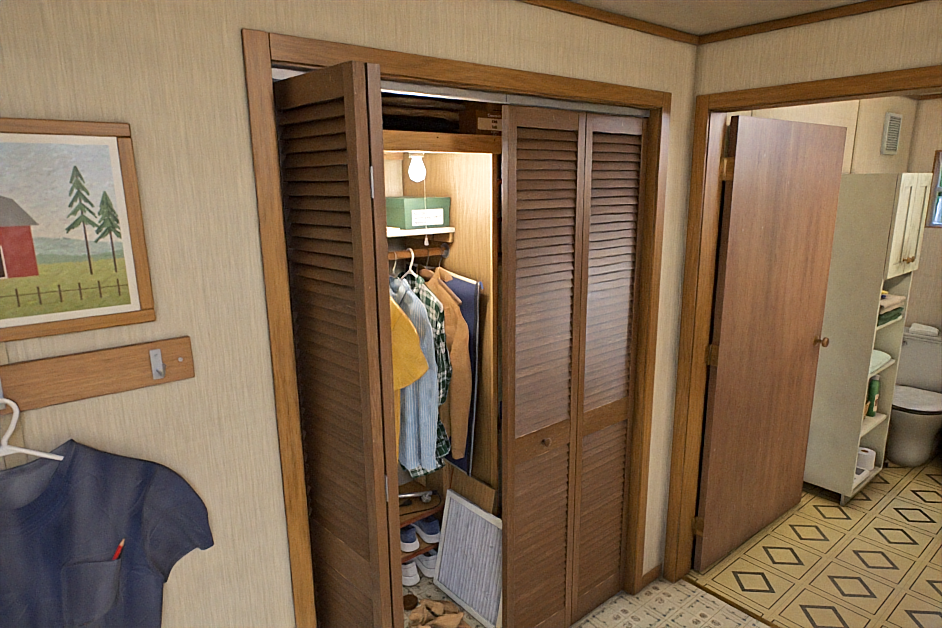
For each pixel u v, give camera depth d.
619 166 2.157
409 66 1.482
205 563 1.375
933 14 1.712
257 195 1.300
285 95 1.302
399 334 2.168
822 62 1.945
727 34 2.146
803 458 3.277
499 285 2.543
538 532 2.203
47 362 1.102
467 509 2.591
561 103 1.908
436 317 2.326
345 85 1.132
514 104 1.775
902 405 3.653
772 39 2.050
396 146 1.943
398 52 1.457
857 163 3.464
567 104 1.926
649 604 2.579
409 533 2.661
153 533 1.264
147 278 1.181
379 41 1.433
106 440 1.201
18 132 1.017
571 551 2.353
